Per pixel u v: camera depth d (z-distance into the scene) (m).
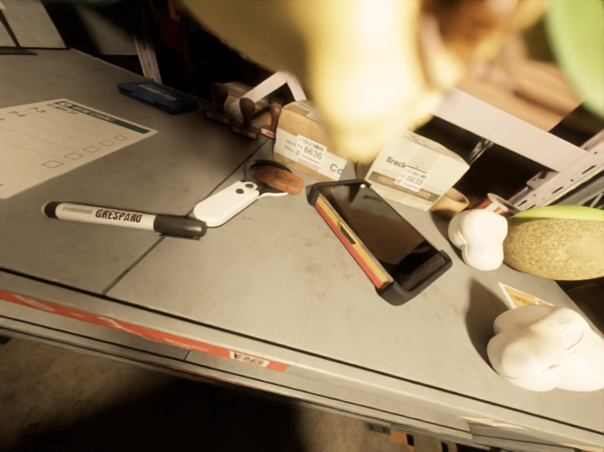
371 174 0.389
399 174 0.383
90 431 0.611
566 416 0.208
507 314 0.248
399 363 0.189
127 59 1.791
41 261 0.153
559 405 0.215
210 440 0.675
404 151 0.350
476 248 0.325
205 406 0.726
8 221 0.165
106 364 0.718
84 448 0.587
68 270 0.155
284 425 0.759
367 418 0.701
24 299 0.149
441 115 0.434
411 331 0.218
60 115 0.272
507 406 0.200
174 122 0.362
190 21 2.802
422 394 0.177
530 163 1.031
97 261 0.166
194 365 0.395
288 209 0.295
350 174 0.457
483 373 0.211
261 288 0.196
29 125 0.242
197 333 0.154
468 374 0.205
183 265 0.187
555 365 0.174
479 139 0.846
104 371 0.705
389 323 0.216
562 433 0.194
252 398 0.783
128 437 0.626
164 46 2.101
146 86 0.390
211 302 0.173
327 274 0.235
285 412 0.786
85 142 0.253
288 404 0.805
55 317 0.378
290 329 0.178
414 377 0.185
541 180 0.508
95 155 0.243
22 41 0.360
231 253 0.213
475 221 0.326
